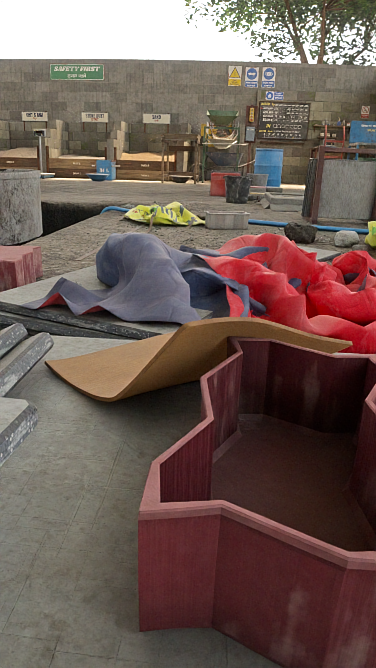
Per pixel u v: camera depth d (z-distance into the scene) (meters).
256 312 0.986
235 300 0.927
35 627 0.252
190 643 0.247
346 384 0.414
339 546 0.307
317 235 3.028
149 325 0.848
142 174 9.980
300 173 11.135
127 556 0.302
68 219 4.742
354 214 3.745
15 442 0.303
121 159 10.470
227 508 0.222
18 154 10.773
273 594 0.223
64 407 0.480
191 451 0.283
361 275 1.349
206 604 0.247
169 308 0.849
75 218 4.730
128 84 10.955
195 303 0.978
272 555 0.216
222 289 1.031
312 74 10.566
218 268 1.008
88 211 4.643
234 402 0.412
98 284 1.109
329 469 0.386
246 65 10.620
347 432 0.430
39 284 1.092
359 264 1.368
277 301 0.951
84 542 0.311
